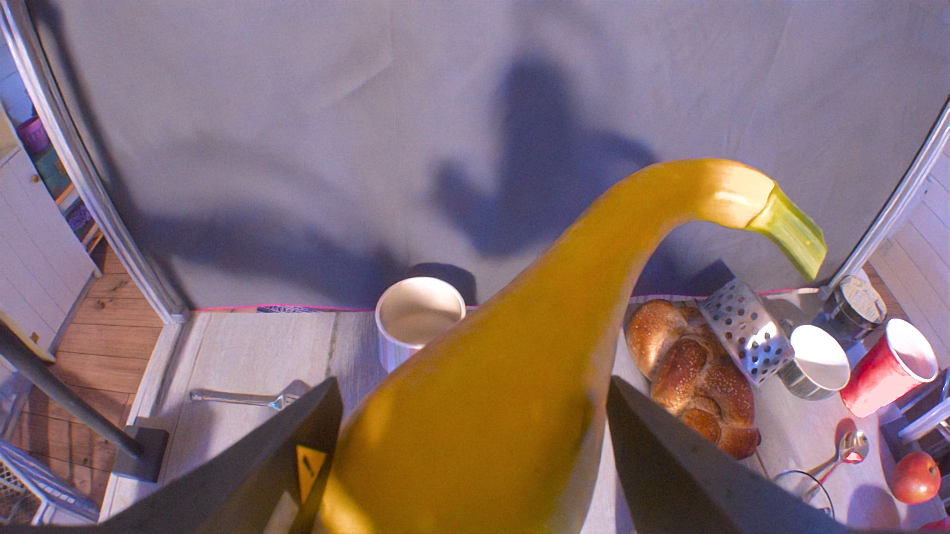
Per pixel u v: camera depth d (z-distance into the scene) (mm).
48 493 612
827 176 400
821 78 310
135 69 265
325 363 454
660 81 322
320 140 339
